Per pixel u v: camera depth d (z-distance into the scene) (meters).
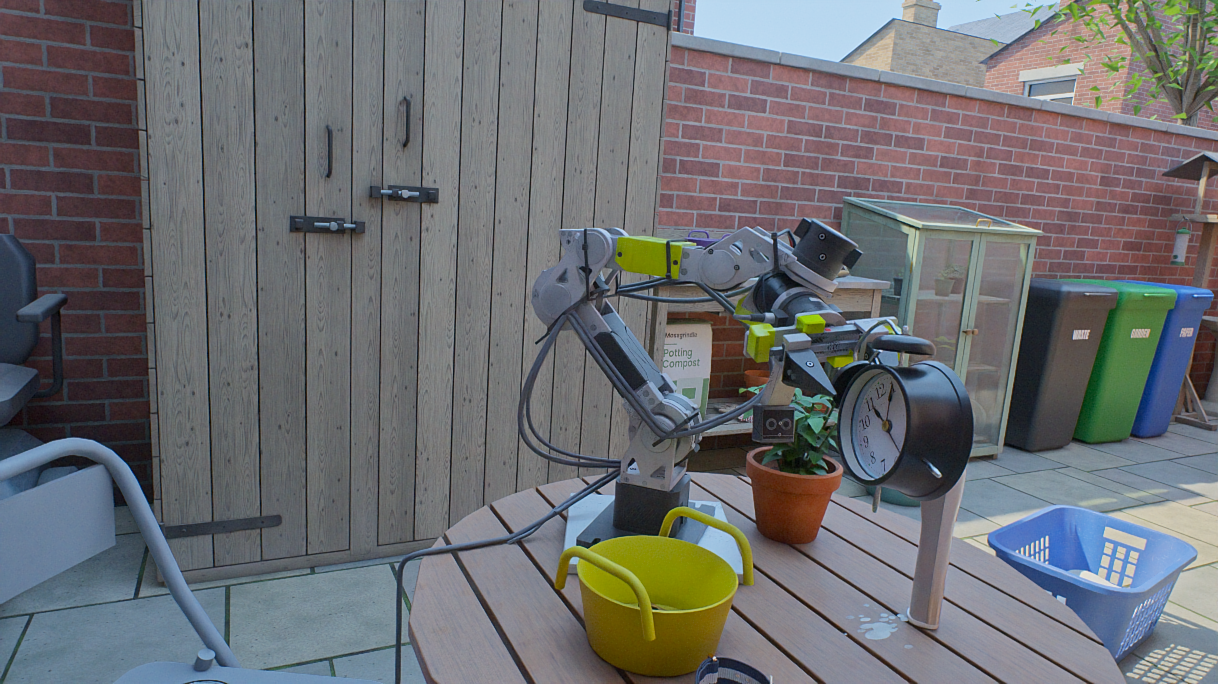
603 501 1.014
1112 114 4.462
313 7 2.006
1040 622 0.800
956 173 4.036
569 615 0.754
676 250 0.842
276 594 2.119
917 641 0.748
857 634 0.754
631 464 0.960
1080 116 4.356
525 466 2.524
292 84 2.018
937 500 0.749
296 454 2.199
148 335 1.982
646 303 2.607
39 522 0.929
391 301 2.235
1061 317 3.759
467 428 2.411
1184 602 2.421
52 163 2.363
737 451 3.669
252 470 2.155
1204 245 4.701
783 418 0.855
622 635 0.655
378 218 2.176
